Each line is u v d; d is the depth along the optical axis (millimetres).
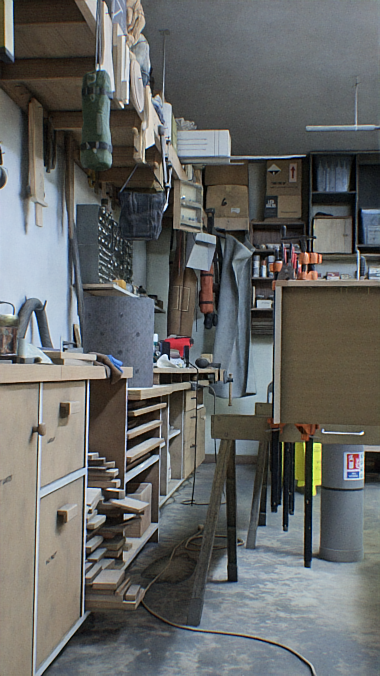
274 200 7263
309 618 2850
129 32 3763
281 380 2632
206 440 7495
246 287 7122
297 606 2992
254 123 6332
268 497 5557
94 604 2542
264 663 2403
